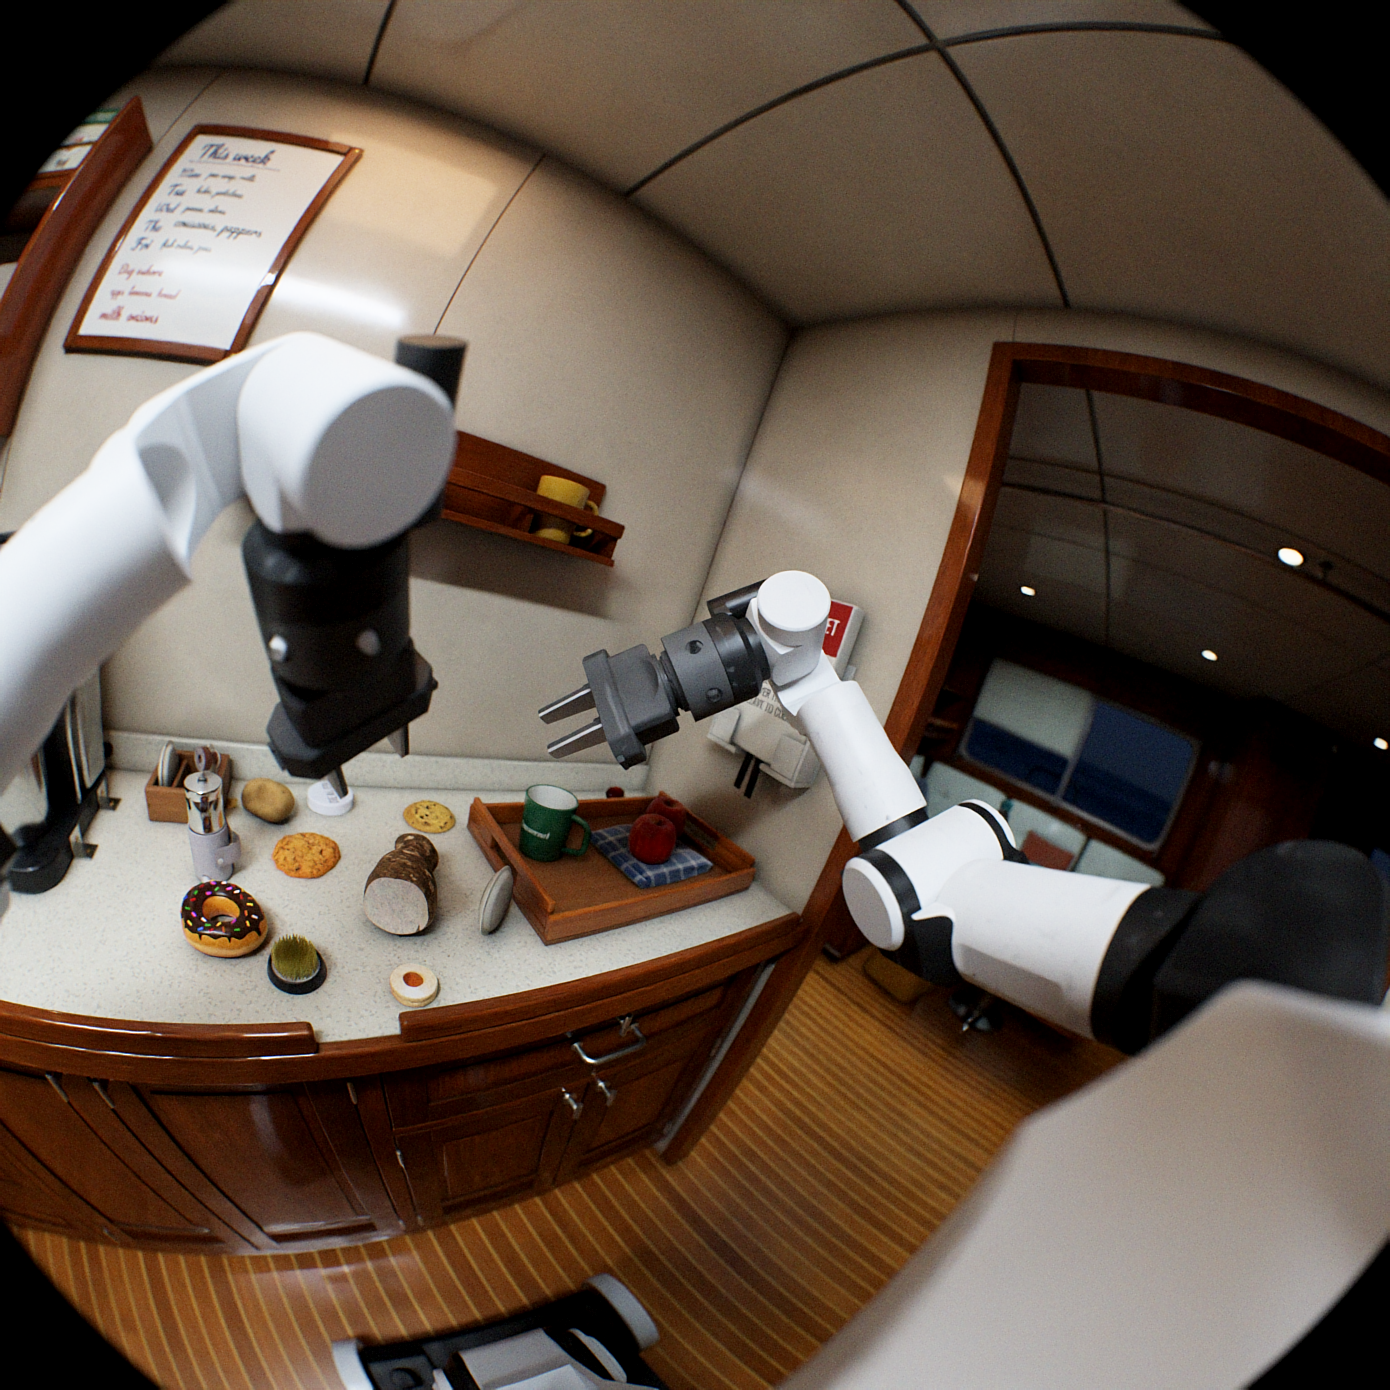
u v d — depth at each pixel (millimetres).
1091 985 163
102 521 63
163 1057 157
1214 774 1847
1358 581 385
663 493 877
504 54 177
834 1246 741
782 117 305
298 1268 286
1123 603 1607
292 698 201
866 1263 683
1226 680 1580
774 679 474
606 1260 625
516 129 349
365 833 584
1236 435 434
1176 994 97
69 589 58
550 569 796
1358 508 266
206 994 239
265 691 543
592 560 710
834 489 805
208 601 440
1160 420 565
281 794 497
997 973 233
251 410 110
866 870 325
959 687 3177
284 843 464
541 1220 683
